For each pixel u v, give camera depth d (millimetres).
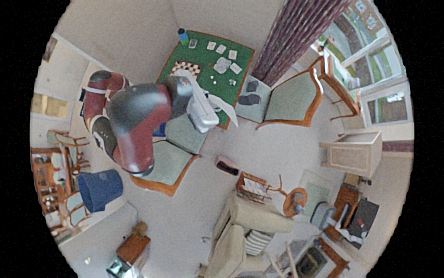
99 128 219
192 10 773
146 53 834
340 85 840
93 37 248
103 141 210
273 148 1543
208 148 1537
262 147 1543
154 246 1448
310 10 334
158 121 207
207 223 1491
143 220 1473
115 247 772
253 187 1265
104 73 264
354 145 797
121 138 153
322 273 700
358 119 1129
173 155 817
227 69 865
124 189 1492
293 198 924
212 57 869
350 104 915
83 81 1575
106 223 792
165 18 780
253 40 950
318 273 784
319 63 1161
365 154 607
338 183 1524
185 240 1470
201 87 857
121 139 155
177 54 869
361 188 1073
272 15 586
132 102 145
